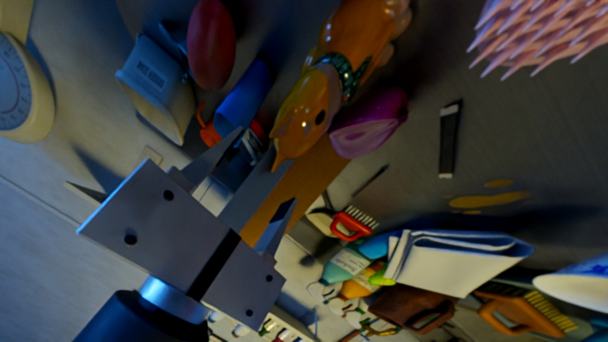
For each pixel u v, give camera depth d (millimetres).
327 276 529
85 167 565
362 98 173
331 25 141
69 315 826
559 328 284
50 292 774
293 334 681
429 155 205
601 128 124
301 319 787
